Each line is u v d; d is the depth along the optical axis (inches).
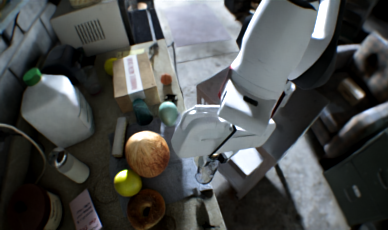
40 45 28.70
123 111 24.40
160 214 16.83
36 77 15.37
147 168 16.61
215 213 17.78
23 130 20.54
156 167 17.07
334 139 47.26
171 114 22.15
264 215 48.08
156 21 43.39
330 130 47.79
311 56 11.07
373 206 35.26
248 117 8.89
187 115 10.41
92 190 18.81
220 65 82.39
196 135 10.90
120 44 35.35
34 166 19.98
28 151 20.64
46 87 16.24
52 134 18.79
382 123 37.97
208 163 14.22
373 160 34.91
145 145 16.30
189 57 85.62
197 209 18.03
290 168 55.73
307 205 48.82
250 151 48.93
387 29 118.71
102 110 25.07
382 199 32.66
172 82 27.87
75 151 21.46
